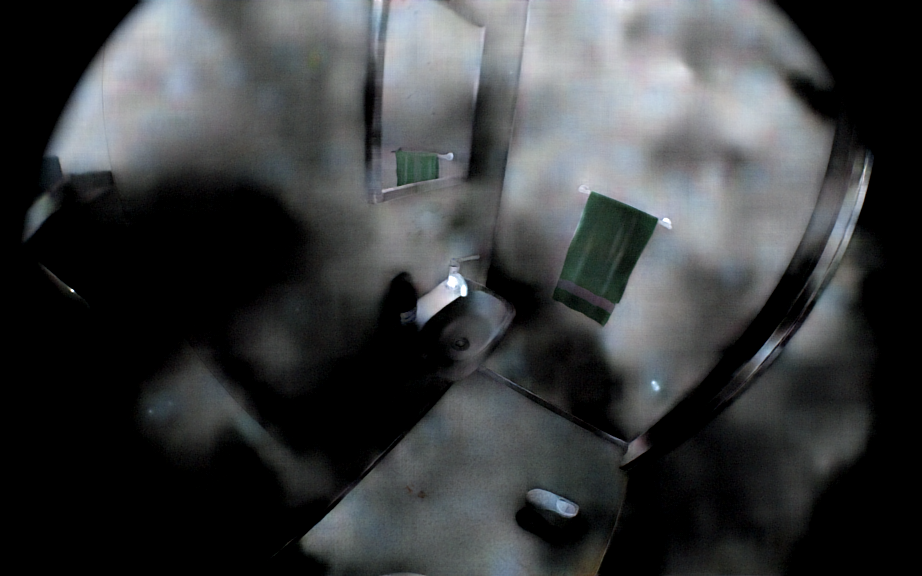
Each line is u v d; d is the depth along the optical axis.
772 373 0.381
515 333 1.231
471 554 0.752
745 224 0.426
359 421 0.757
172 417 0.225
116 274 0.118
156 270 0.172
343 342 0.559
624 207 0.626
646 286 0.748
